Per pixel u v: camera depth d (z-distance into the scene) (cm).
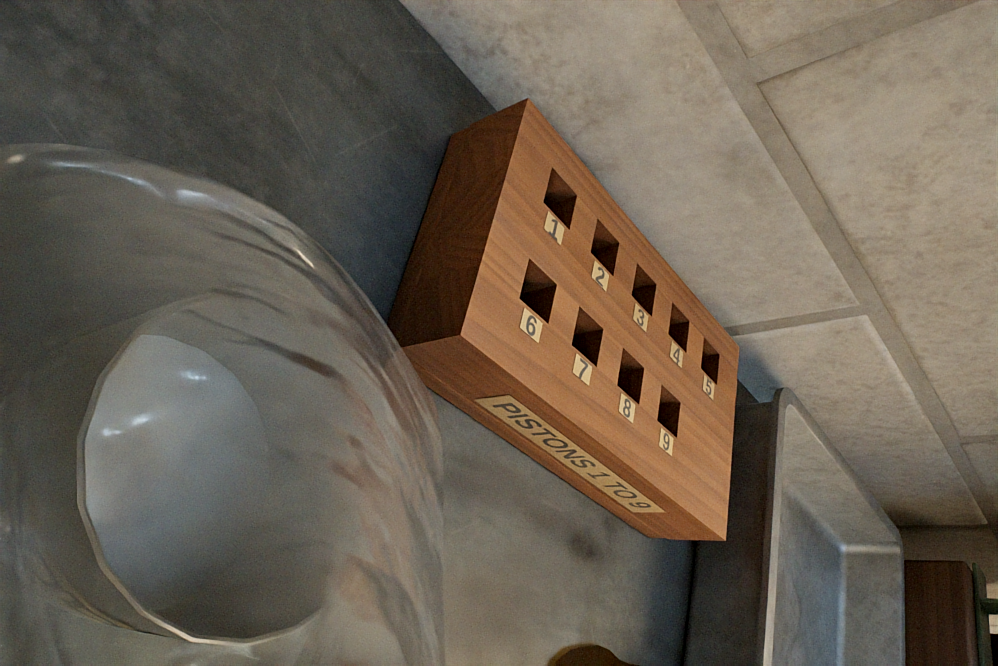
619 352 32.7
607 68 34.6
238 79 25.1
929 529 74.3
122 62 22.1
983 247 39.1
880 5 29.1
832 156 36.2
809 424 48.4
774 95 33.9
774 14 30.5
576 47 34.0
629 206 42.5
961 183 35.7
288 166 26.1
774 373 54.7
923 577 62.5
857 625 59.6
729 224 42.0
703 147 37.5
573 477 34.6
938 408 54.3
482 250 26.7
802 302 46.8
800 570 55.8
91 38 21.5
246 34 25.7
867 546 62.2
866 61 31.3
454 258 27.6
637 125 37.2
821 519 60.1
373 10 30.7
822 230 41.0
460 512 29.8
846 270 43.4
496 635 30.2
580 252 31.6
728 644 39.7
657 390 34.8
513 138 29.5
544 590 33.0
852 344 49.3
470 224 28.2
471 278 26.2
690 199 40.9
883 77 31.8
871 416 57.0
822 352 50.9
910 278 42.5
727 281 46.6
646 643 38.6
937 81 31.3
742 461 45.1
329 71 28.3
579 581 35.1
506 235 27.8
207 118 24.0
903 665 56.5
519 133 29.5
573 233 31.4
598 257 34.7
